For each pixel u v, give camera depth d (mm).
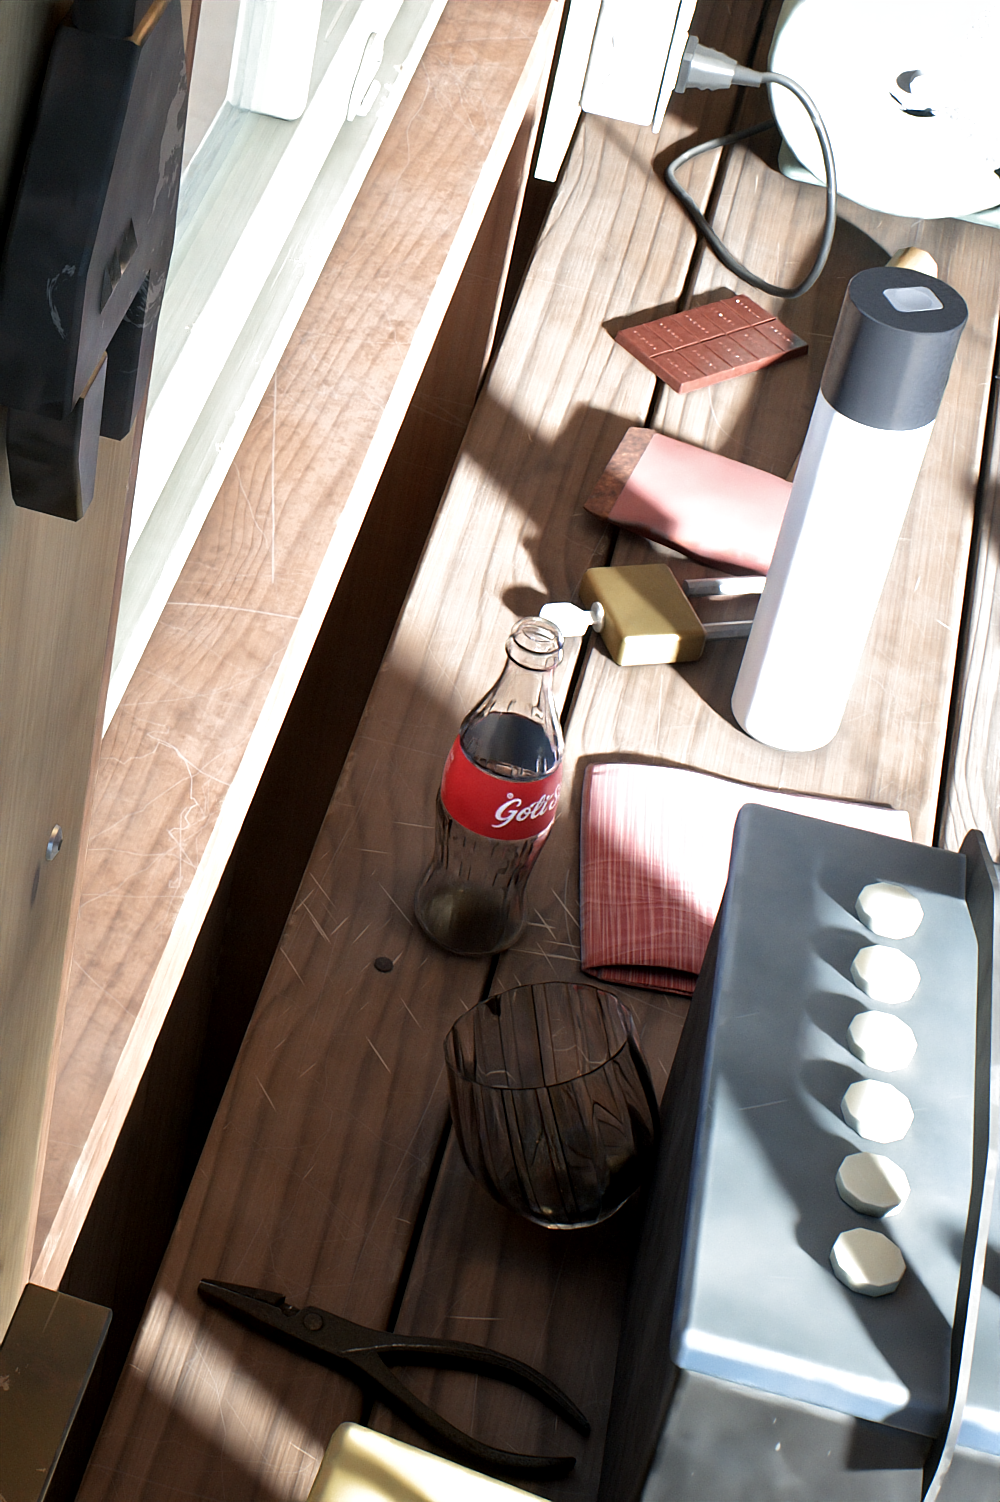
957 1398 986
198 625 1203
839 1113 1091
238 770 1139
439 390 1798
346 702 1941
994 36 1823
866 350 1418
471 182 1486
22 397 497
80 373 497
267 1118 1333
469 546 1667
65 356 490
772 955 1151
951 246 1955
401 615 1616
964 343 1866
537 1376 1226
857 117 1862
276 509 1267
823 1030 1122
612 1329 1258
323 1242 1282
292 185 1366
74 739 680
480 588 1638
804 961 1150
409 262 1424
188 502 1238
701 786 1514
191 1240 1277
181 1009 1952
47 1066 762
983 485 1757
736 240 1939
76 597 639
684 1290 1025
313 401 1330
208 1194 1297
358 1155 1321
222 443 1272
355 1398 1221
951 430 1792
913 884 1188
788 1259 1037
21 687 606
